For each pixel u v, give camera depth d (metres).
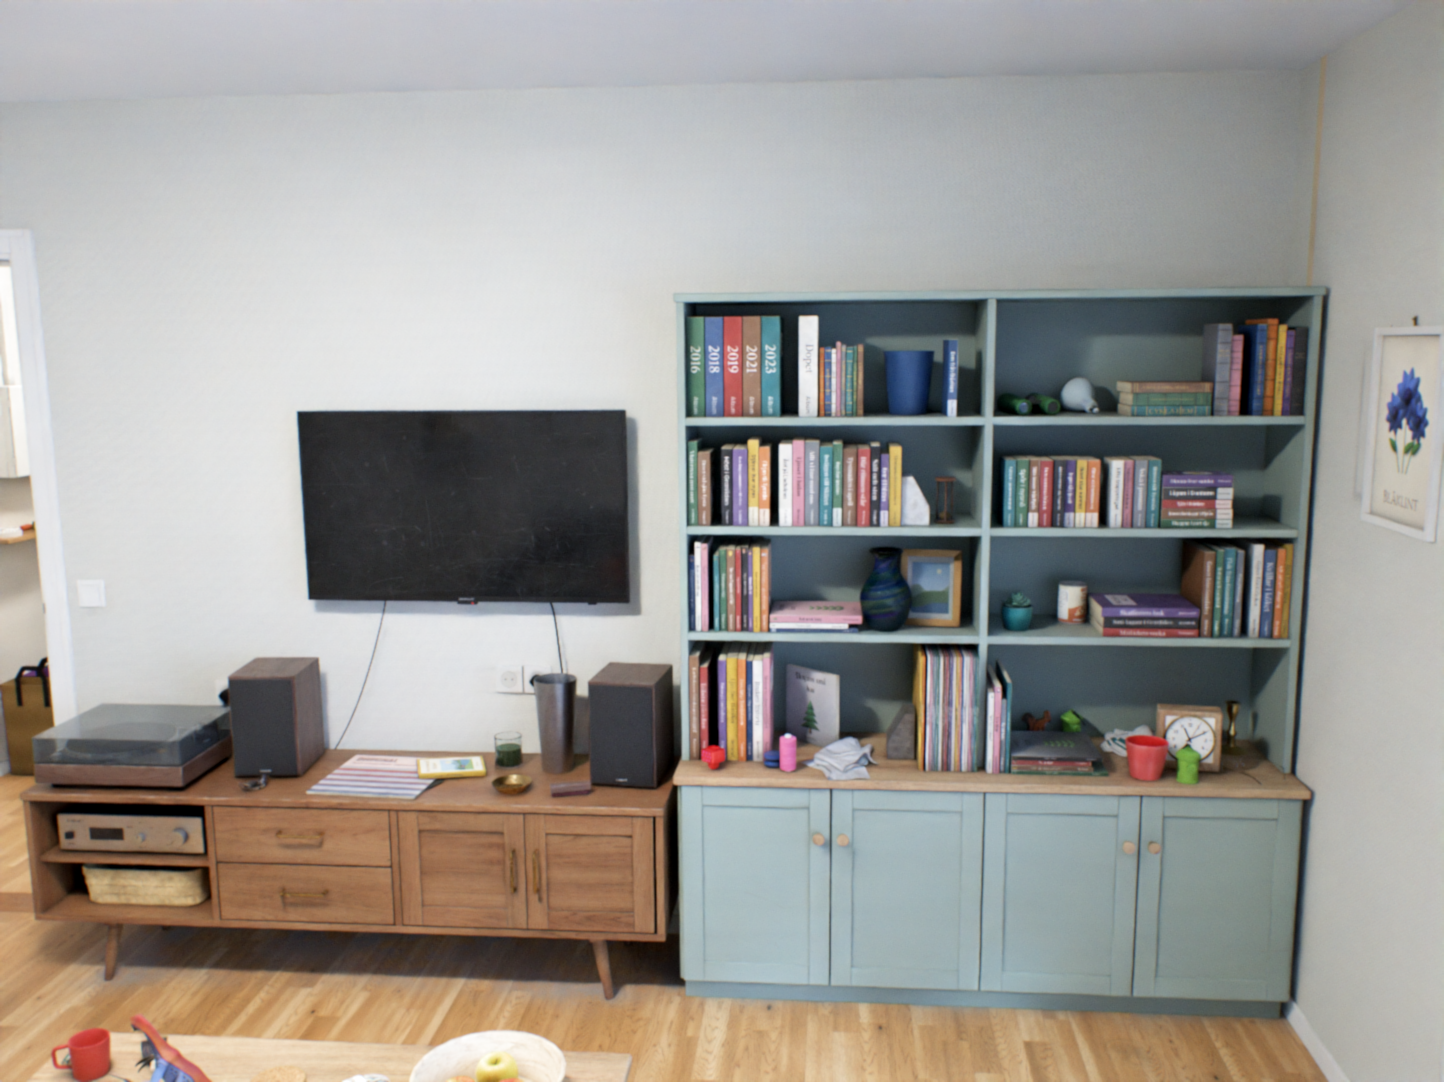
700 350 3.339
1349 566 3.025
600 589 3.677
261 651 3.883
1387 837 2.807
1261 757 3.481
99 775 3.510
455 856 3.440
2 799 5.113
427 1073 2.247
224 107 3.623
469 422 3.630
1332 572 3.129
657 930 3.441
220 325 3.728
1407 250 2.728
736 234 3.557
